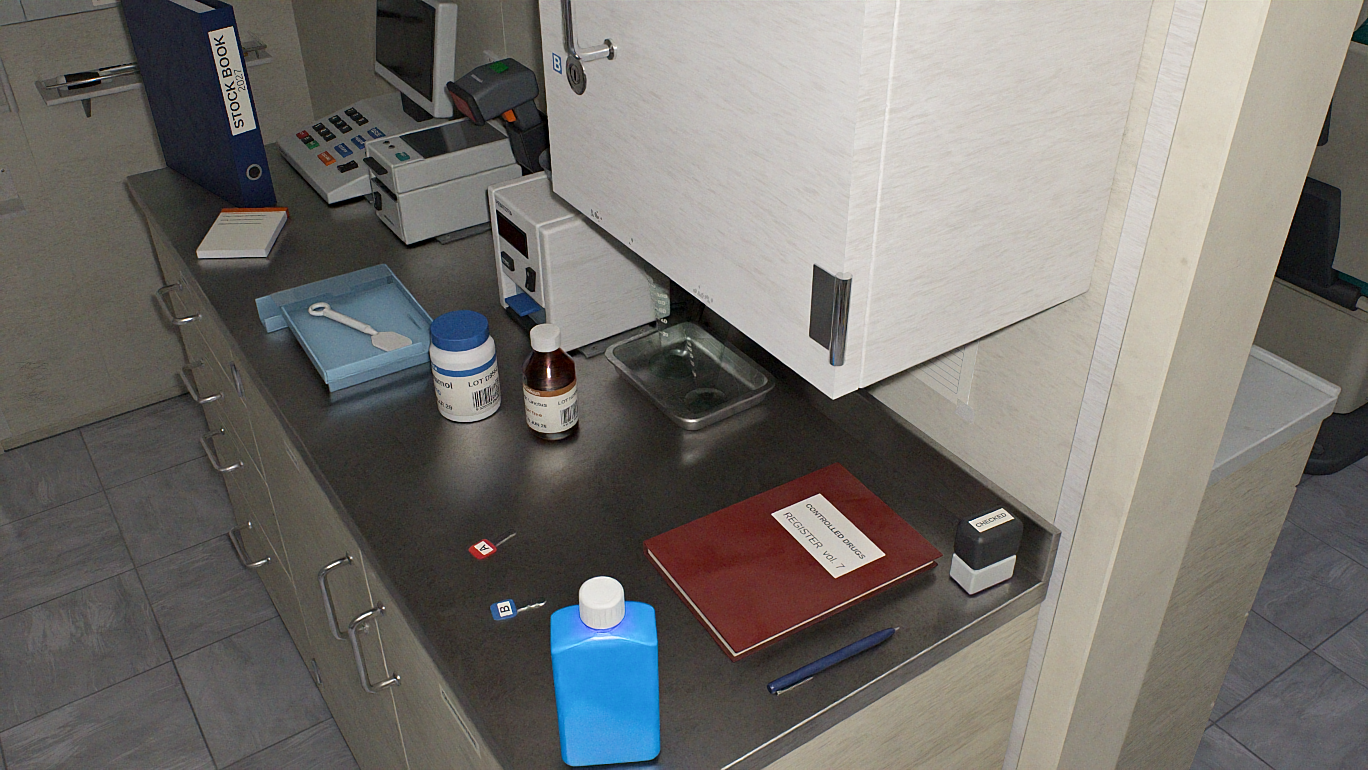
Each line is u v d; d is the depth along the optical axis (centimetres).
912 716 108.0
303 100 276.7
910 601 107.6
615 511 118.1
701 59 83.4
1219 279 88.7
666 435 128.6
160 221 171.8
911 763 112.8
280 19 264.9
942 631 104.6
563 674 86.1
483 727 97.0
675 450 126.4
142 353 283.6
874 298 80.5
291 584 185.5
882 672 100.7
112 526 253.3
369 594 128.9
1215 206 83.1
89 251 265.1
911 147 75.3
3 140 244.5
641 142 94.6
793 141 77.4
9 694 215.2
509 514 117.8
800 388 133.9
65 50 243.1
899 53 70.7
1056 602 111.5
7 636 227.0
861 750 105.4
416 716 128.6
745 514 115.0
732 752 93.9
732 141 83.5
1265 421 137.0
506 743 94.7
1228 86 78.7
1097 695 115.8
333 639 165.1
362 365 135.3
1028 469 109.4
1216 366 95.7
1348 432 272.3
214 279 157.6
